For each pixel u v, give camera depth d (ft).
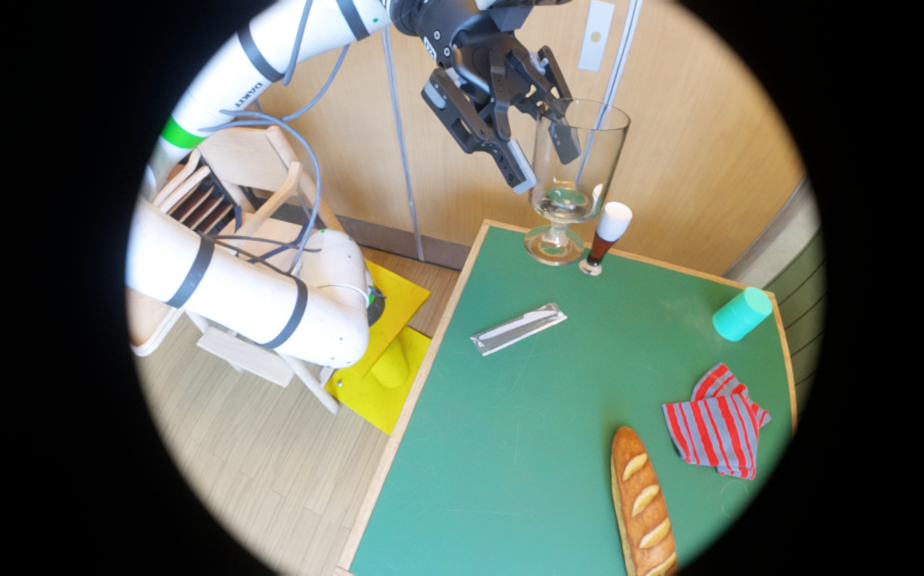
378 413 3.719
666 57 2.064
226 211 3.790
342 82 3.023
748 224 2.879
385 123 3.298
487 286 2.135
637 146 2.700
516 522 1.330
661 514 1.208
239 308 1.259
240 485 3.127
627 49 2.114
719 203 2.834
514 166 0.743
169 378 3.805
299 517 3.007
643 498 1.263
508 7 0.573
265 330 1.376
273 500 3.081
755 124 2.156
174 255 1.006
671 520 1.314
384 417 3.694
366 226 4.860
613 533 1.295
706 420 1.574
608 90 2.403
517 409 1.649
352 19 1.010
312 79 3.071
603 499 1.388
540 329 1.941
